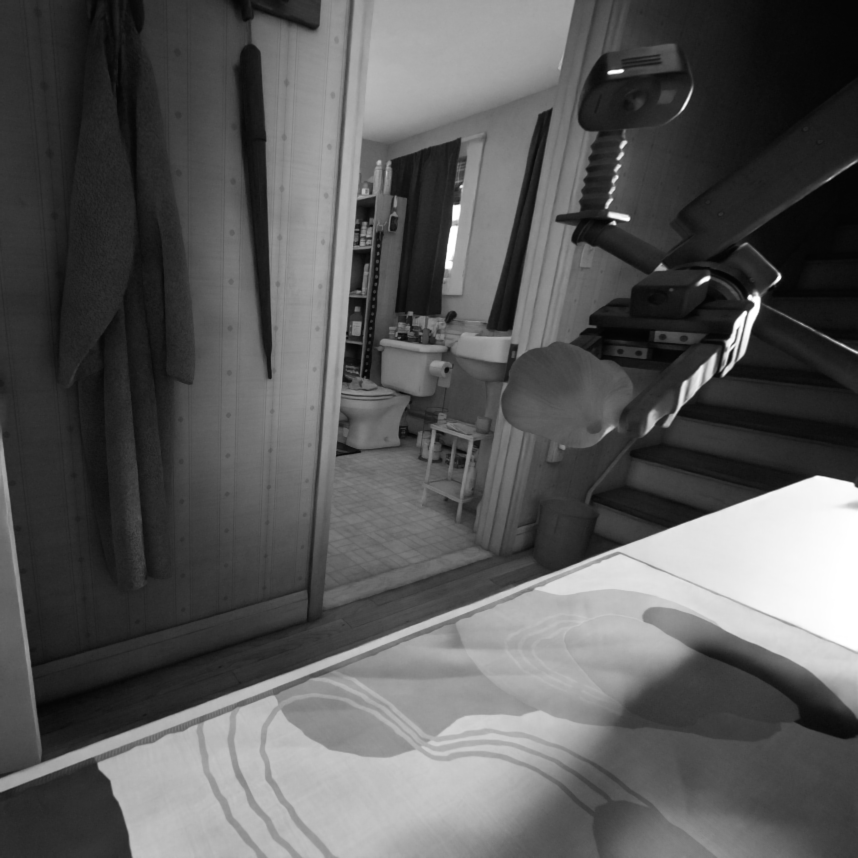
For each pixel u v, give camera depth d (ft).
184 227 3.616
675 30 5.540
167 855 0.646
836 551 1.572
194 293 3.789
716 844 0.691
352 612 5.508
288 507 4.812
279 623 5.128
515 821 0.706
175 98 3.348
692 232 1.283
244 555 4.721
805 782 0.789
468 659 1.024
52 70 2.989
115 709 4.101
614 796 0.749
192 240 3.669
